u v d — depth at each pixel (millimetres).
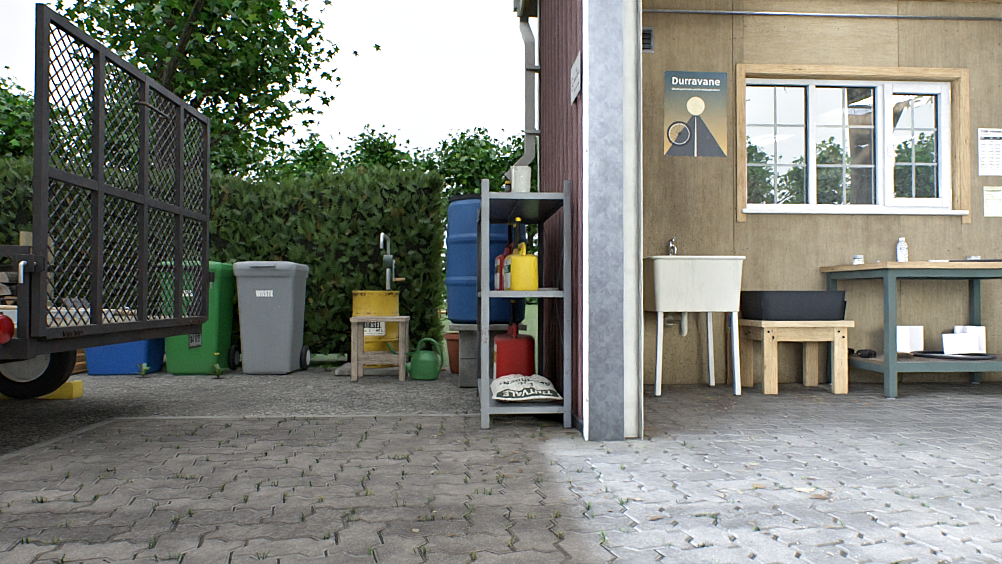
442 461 2383
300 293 5194
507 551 1548
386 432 2890
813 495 1968
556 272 3680
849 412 3404
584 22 2767
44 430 2954
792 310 4039
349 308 5675
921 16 4596
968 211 4584
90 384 4493
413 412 3414
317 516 1788
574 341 3107
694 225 4506
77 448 2586
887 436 2810
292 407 3549
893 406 3574
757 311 4115
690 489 2039
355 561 1485
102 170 2680
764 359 4017
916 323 4586
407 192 5795
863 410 3466
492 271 4308
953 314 4602
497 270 3687
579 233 2975
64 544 1587
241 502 1910
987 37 4651
